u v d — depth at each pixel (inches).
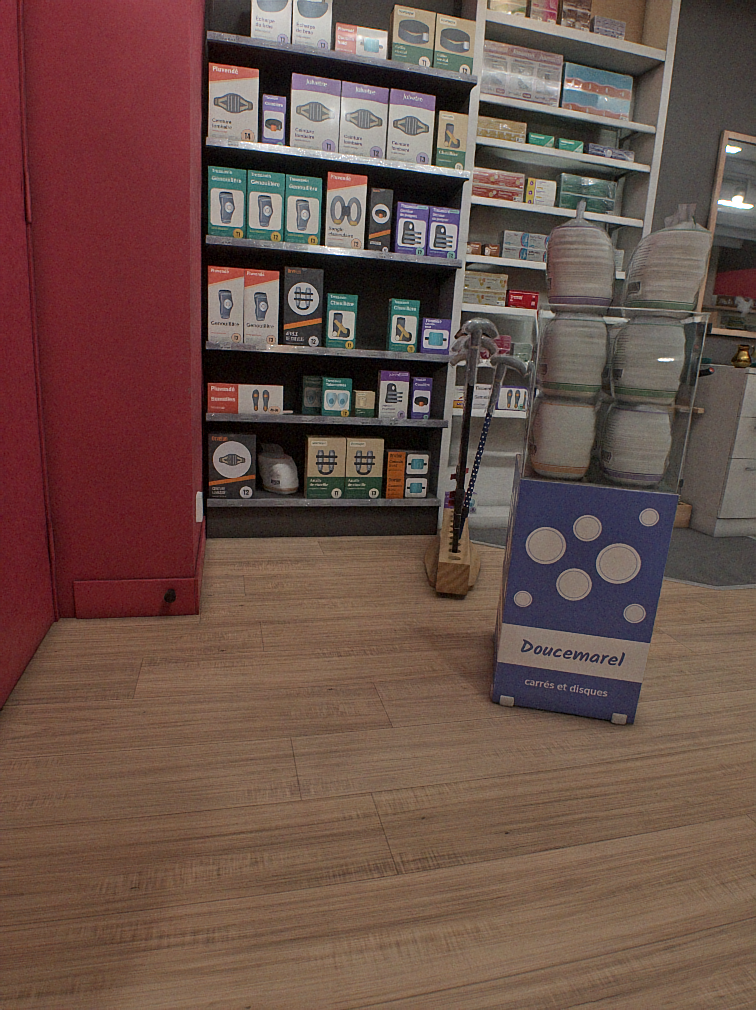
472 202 95.39
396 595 78.07
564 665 52.27
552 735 50.35
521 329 110.51
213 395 90.42
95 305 58.66
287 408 104.28
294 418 93.93
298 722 50.25
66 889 33.14
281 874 35.29
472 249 98.41
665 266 43.52
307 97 82.78
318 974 29.45
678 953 31.30
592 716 52.83
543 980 29.67
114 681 54.44
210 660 59.25
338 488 98.87
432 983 29.31
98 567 65.45
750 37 106.52
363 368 105.47
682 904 34.39
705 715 54.27
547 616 51.56
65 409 60.52
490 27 90.63
